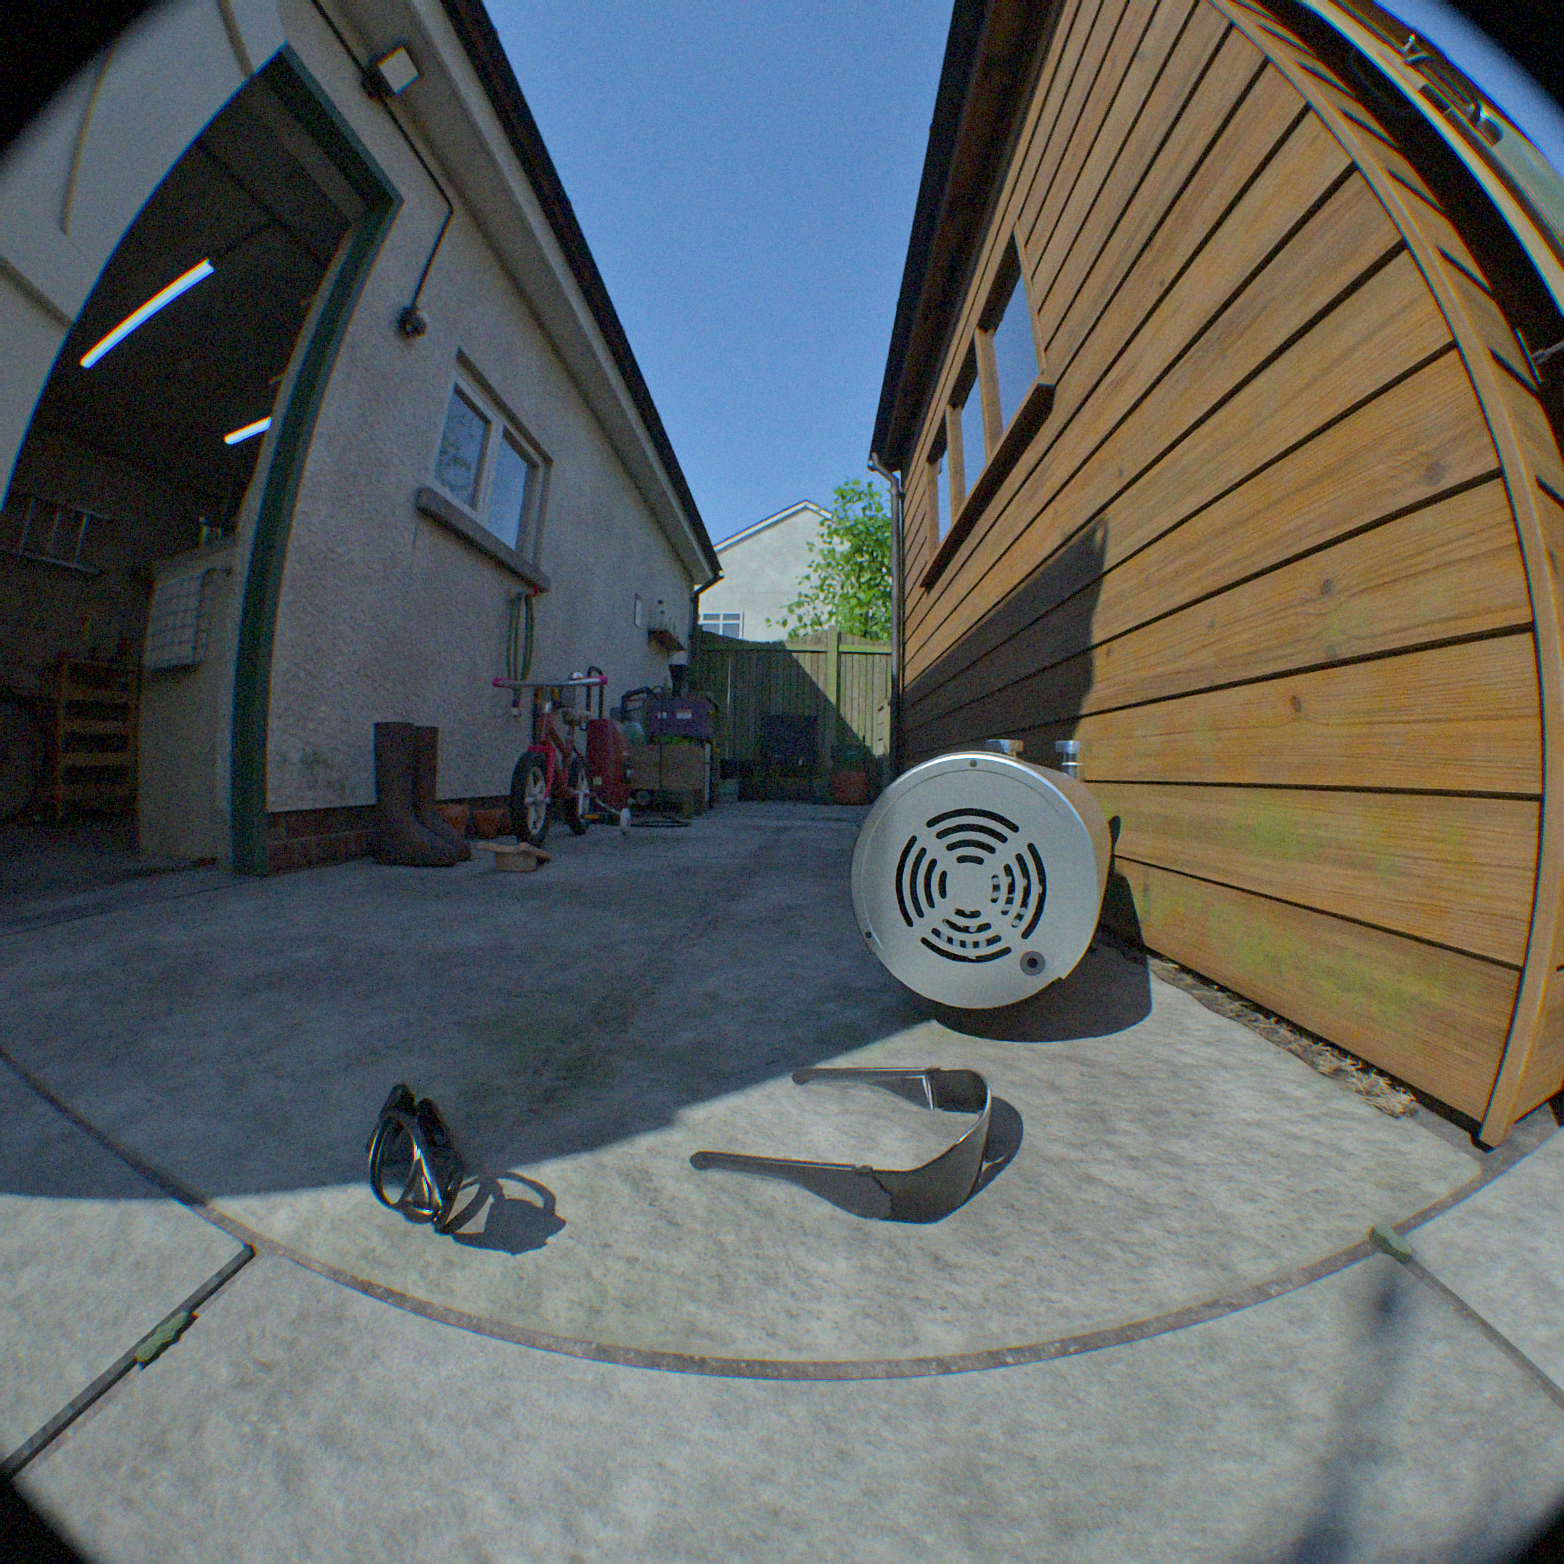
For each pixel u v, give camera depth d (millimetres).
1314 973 474
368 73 558
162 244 796
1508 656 247
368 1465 103
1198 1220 268
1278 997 523
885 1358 207
